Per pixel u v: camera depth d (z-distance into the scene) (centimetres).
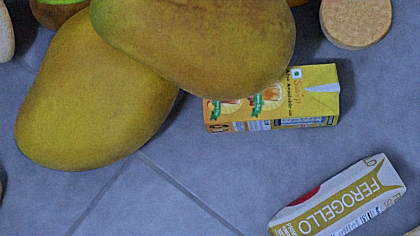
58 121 74.0
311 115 75.0
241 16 68.0
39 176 79.8
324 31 79.8
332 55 81.6
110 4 67.3
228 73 68.3
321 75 75.0
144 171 79.9
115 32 67.6
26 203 79.5
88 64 72.9
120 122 73.5
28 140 75.6
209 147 80.3
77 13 75.7
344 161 80.1
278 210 79.5
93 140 74.0
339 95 81.1
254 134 80.5
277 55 69.6
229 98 70.6
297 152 80.3
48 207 79.4
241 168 80.0
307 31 81.9
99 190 79.7
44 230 79.1
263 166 80.1
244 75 68.8
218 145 80.3
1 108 80.7
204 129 80.5
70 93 73.5
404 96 81.1
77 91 73.3
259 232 79.2
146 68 73.0
